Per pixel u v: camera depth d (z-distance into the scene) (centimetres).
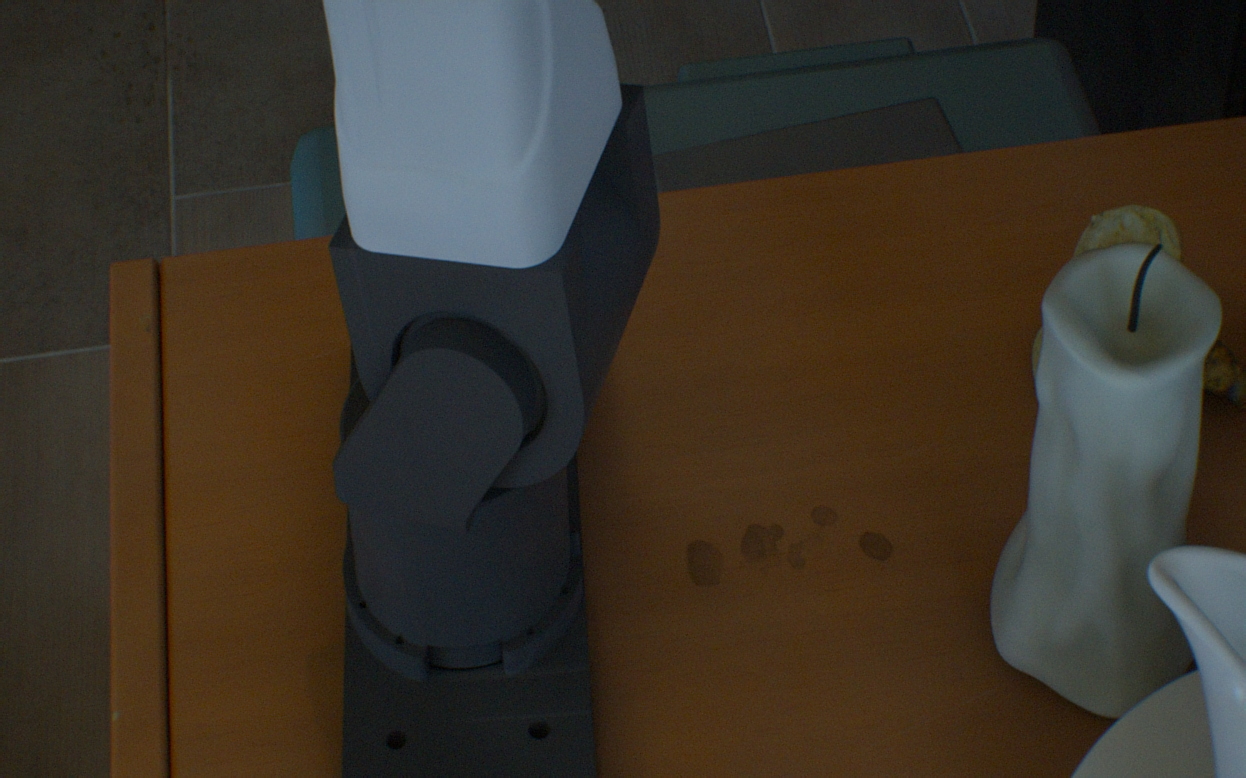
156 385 79.9
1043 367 66.0
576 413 62.5
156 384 79.9
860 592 73.9
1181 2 166.1
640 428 78.4
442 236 60.3
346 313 62.9
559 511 69.7
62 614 200.5
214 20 250.0
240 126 239.3
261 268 83.4
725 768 69.9
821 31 247.4
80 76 244.6
